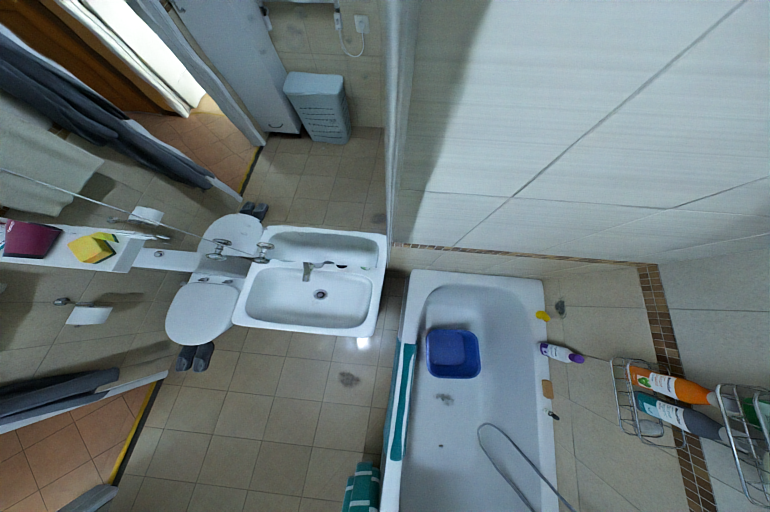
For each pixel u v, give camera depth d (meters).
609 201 0.339
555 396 0.941
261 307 0.914
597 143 0.230
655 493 0.578
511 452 1.047
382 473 1.079
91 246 0.569
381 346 1.549
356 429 1.394
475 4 0.134
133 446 1.387
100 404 1.452
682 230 0.416
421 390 1.351
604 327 0.779
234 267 1.163
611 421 0.709
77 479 1.326
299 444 1.371
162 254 0.943
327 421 1.408
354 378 1.485
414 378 1.368
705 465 0.502
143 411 1.436
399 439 0.910
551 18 0.137
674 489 0.545
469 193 0.353
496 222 0.459
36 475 1.335
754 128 0.197
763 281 0.462
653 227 0.415
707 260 0.550
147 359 1.362
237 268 1.187
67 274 0.969
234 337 1.578
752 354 0.462
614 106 0.189
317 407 1.434
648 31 0.139
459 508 1.069
